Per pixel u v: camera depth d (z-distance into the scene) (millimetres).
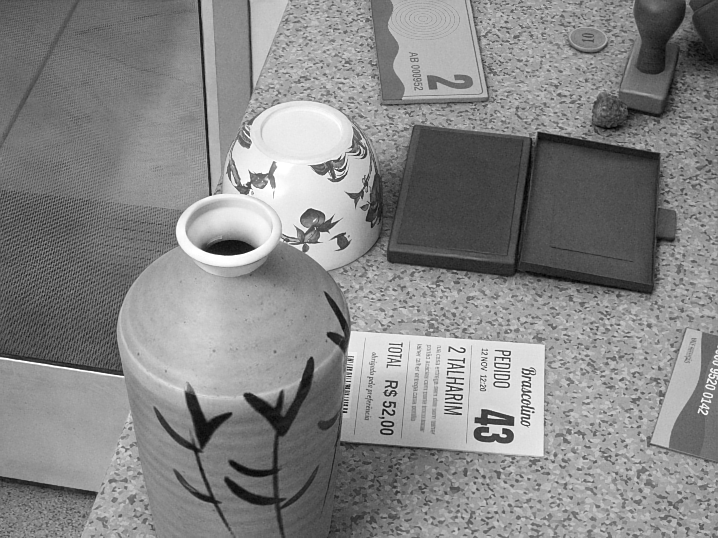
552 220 969
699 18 1088
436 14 1116
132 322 706
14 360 1844
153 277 712
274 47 1095
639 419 873
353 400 878
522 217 982
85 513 1959
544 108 1054
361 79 1072
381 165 1013
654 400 883
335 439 749
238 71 1347
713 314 928
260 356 687
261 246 678
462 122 1043
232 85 1358
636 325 921
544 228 963
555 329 918
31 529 1942
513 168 994
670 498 837
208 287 687
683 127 1042
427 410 874
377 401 877
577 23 1118
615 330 918
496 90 1066
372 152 945
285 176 916
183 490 736
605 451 858
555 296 936
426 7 1121
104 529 818
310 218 922
